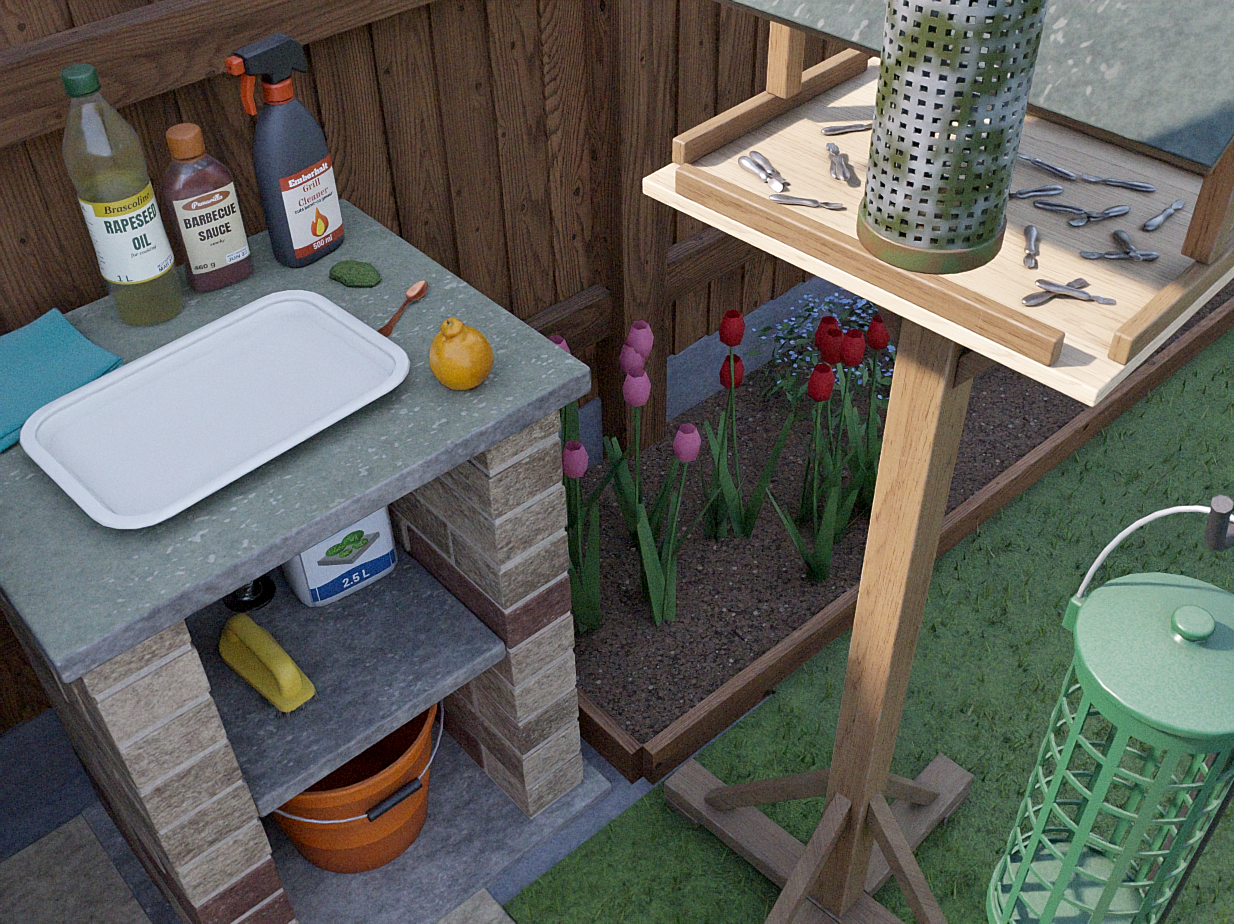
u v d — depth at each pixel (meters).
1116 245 0.967
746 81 2.288
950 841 1.890
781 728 2.051
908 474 1.209
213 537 1.221
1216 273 0.914
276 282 1.552
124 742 1.270
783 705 2.085
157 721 1.283
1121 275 0.936
